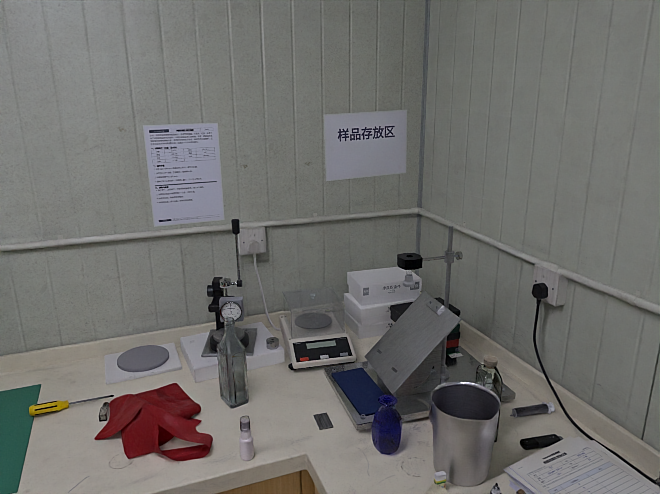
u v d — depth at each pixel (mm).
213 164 1641
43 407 1352
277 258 1804
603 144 1178
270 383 1500
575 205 1272
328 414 1356
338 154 1779
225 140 1635
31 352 1585
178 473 1155
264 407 1388
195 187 1640
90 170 1522
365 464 1176
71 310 1608
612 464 1100
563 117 1276
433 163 1834
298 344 1589
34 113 1434
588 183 1229
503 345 1589
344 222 1858
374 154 1827
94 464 1185
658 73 1041
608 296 1213
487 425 1056
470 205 1663
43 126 1450
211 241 1706
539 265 1367
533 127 1372
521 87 1395
